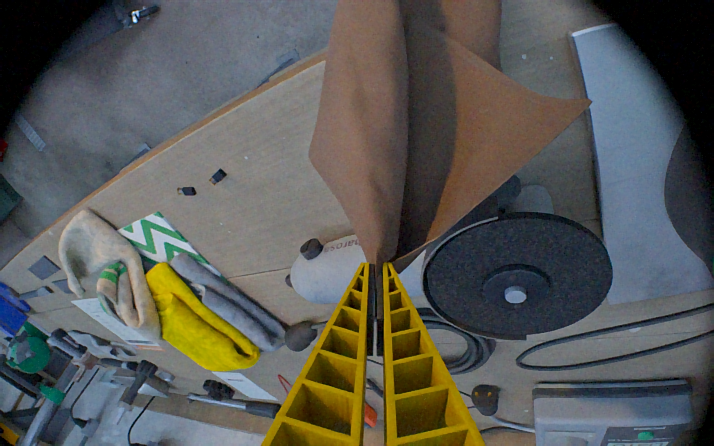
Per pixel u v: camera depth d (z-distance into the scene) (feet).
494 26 0.476
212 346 1.486
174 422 3.695
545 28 0.515
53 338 3.040
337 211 0.994
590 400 1.289
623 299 0.904
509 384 1.558
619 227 0.736
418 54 0.516
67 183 5.934
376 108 0.407
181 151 0.958
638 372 1.222
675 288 0.813
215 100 3.909
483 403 1.561
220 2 2.982
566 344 1.206
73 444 4.371
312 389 0.223
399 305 0.335
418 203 0.479
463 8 0.479
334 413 0.228
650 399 1.171
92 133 4.768
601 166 0.642
